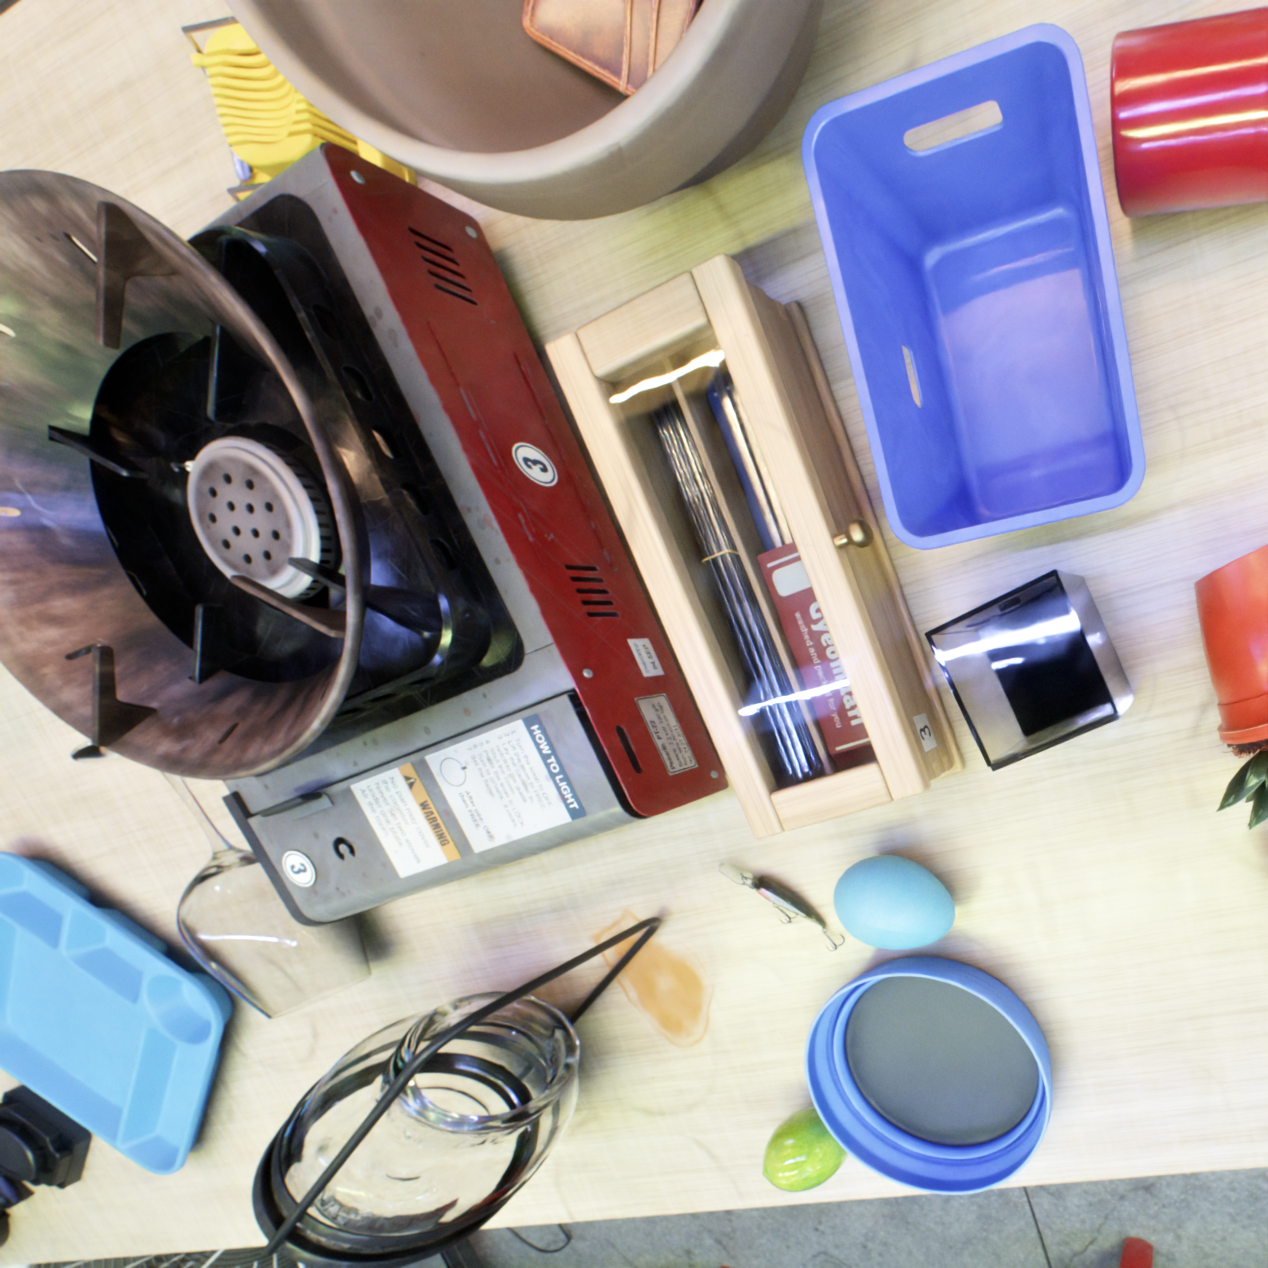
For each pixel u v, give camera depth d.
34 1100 0.683
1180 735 0.406
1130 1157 0.485
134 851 0.579
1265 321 0.347
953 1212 1.503
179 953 0.601
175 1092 0.646
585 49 0.344
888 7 0.341
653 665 0.418
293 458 0.360
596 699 0.374
